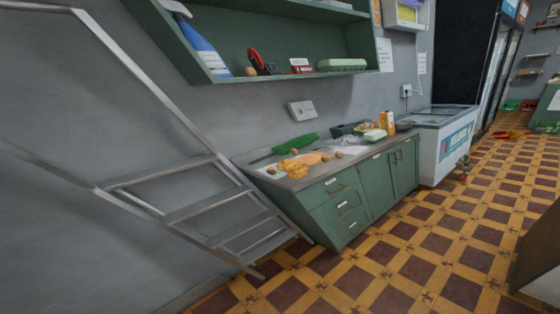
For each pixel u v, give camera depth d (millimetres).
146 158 767
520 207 1684
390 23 1361
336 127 1241
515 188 1945
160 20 552
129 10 602
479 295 1061
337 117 1409
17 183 585
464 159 2002
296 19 959
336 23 1096
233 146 979
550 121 3362
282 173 894
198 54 662
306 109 1162
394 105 1880
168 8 583
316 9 850
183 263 1019
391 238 1471
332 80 1258
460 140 2047
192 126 767
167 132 783
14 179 579
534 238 1103
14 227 610
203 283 1133
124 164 730
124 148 715
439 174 1956
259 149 1082
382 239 1468
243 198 1123
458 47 1879
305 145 1202
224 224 1100
